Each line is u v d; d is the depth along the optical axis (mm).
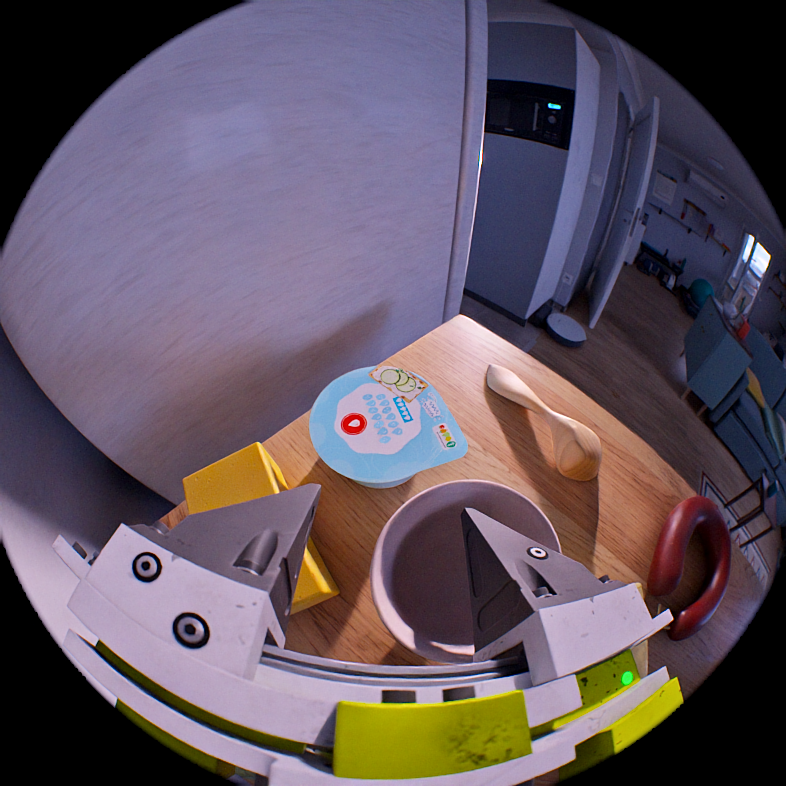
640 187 947
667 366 1665
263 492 154
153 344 192
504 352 302
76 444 179
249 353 288
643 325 2034
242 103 110
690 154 1109
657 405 1396
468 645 82
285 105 135
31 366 79
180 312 200
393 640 134
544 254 1345
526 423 242
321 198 233
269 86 110
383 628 139
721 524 113
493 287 1766
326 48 99
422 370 282
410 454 174
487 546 83
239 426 335
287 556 59
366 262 331
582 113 678
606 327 1928
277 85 113
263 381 326
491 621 64
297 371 360
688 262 2633
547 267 1496
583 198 1311
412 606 121
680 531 127
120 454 204
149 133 74
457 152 295
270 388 341
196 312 213
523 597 55
